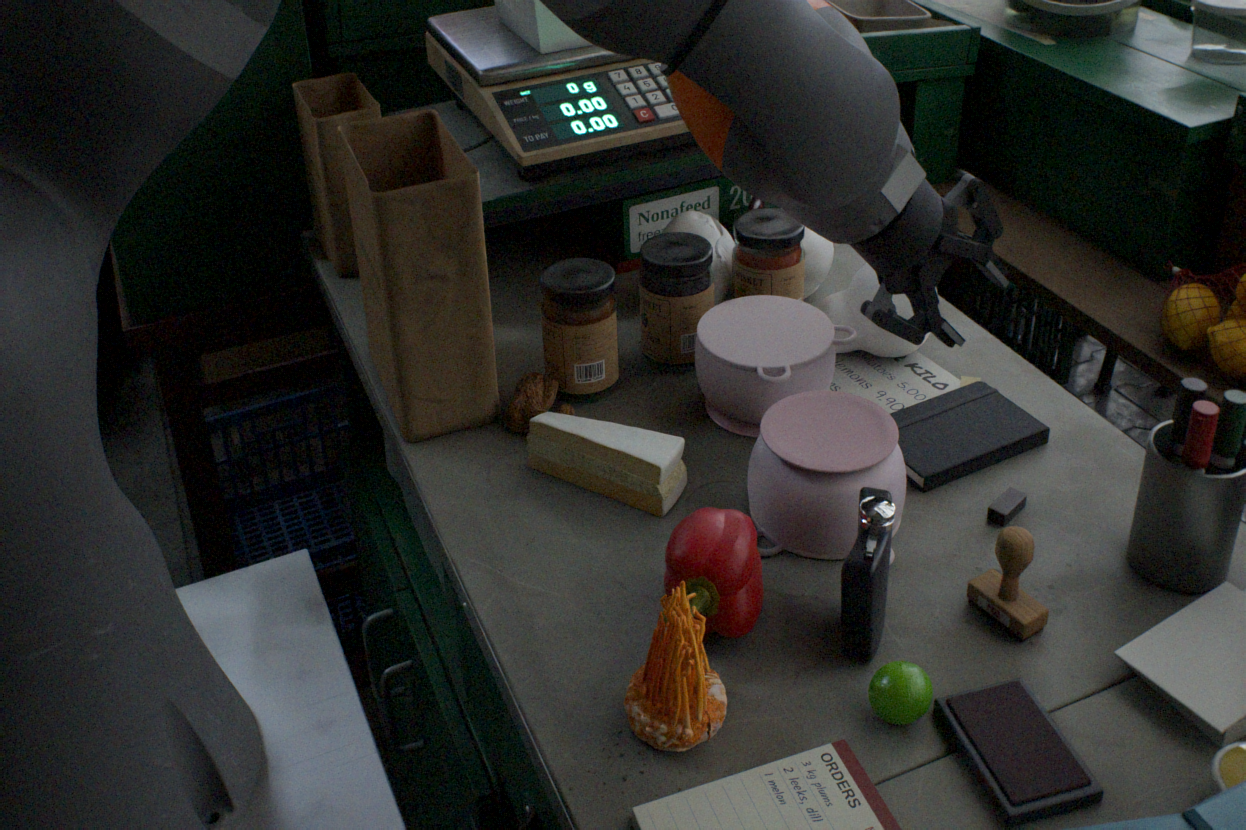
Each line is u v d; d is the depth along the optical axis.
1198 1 1.710
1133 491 1.041
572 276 1.159
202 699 0.879
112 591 0.784
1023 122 1.844
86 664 0.786
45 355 0.684
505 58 1.328
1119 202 1.696
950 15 1.884
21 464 0.686
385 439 1.647
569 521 1.041
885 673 0.833
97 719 0.801
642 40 0.798
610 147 1.260
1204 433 0.886
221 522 1.746
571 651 0.916
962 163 2.001
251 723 0.950
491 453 1.127
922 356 1.230
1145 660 0.857
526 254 1.455
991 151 1.927
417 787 1.630
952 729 0.826
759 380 1.089
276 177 1.528
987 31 1.887
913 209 0.972
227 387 2.582
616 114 1.283
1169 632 0.878
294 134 1.515
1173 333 1.484
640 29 0.792
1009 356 1.224
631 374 1.227
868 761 0.820
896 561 0.982
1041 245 1.759
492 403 1.156
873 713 0.854
